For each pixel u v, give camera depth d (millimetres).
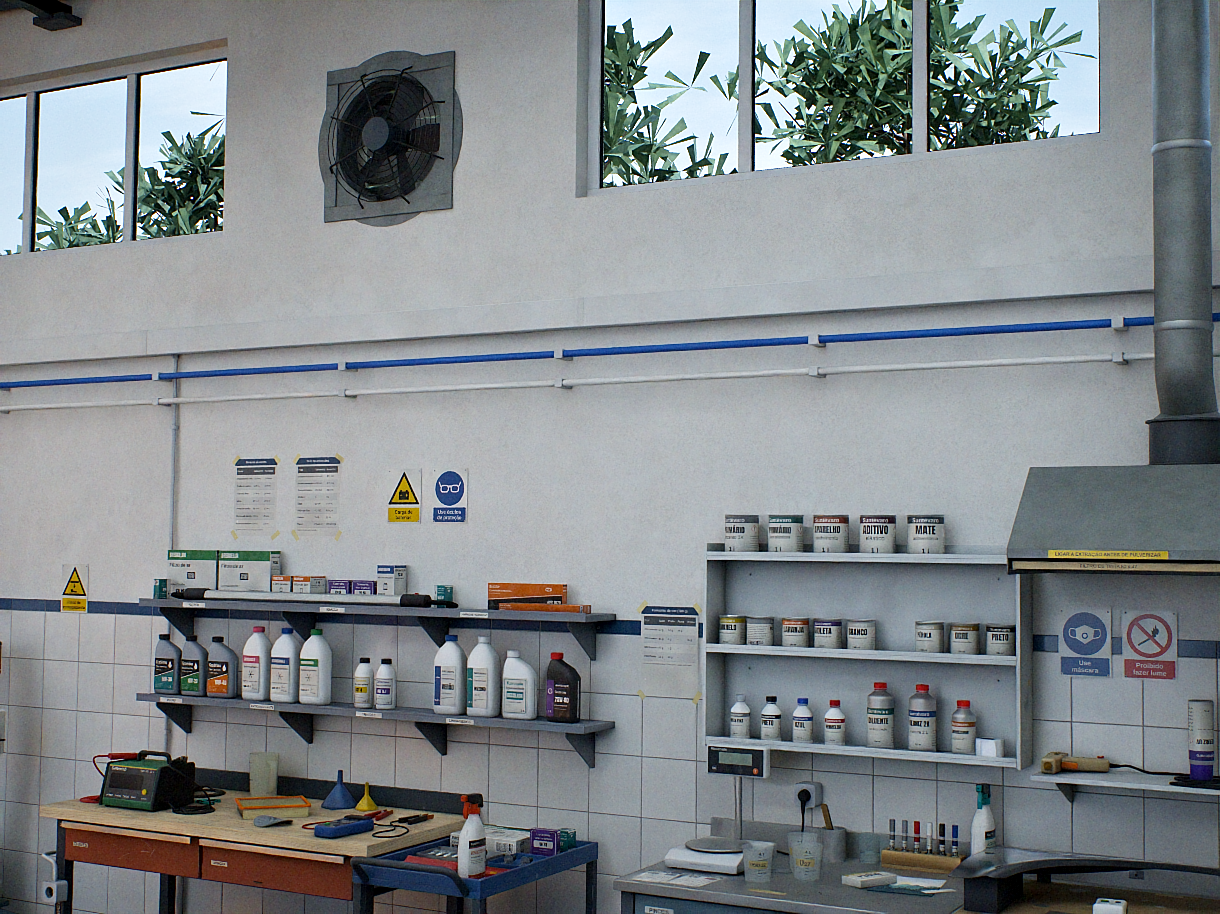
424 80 5822
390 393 5743
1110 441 4592
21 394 6745
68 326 6633
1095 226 4645
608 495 5368
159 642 6097
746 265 5171
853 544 4938
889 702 4760
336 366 5856
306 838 5083
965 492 4786
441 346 5727
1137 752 4509
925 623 4699
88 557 6506
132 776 5608
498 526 5570
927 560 4674
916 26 5023
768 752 4818
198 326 6210
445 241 5744
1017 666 4532
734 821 5041
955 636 4659
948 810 4758
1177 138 4263
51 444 6643
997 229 4783
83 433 6558
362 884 4789
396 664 5746
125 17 6573
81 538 6531
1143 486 4242
